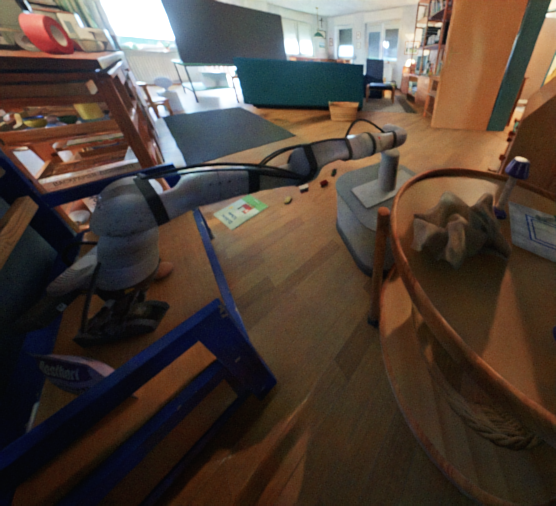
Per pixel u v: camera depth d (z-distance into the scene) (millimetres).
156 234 355
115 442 297
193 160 1604
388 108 3822
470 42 2321
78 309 444
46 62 631
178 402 333
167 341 287
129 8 4245
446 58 2412
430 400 449
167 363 291
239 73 2854
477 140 2420
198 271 534
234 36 3561
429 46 3638
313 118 2938
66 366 275
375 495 407
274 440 459
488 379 215
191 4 3021
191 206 348
